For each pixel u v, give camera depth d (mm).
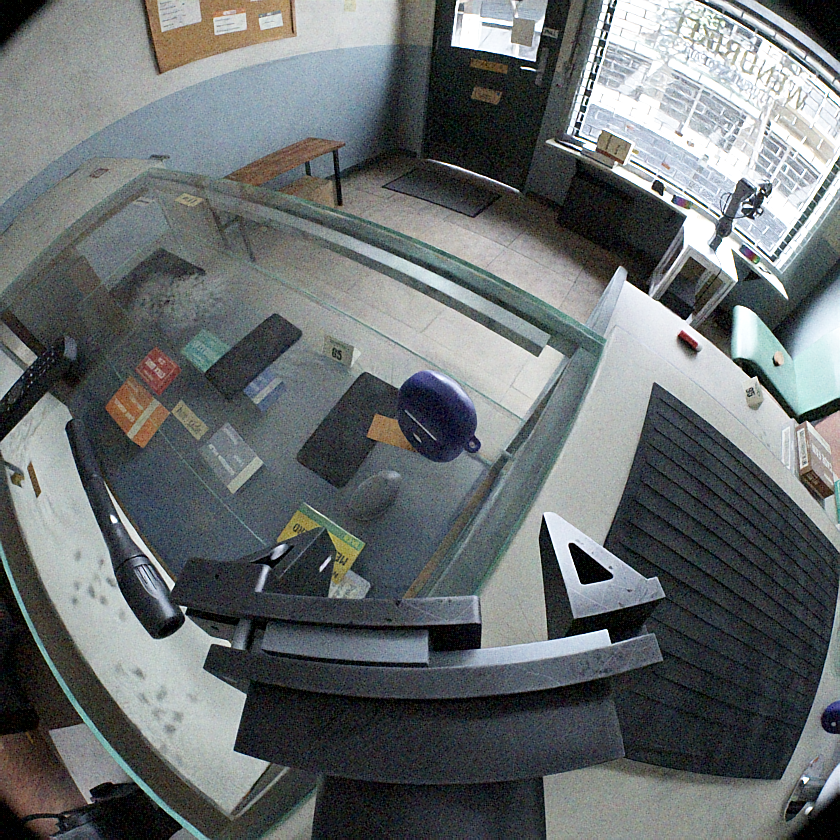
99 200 453
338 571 345
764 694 134
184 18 527
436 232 1870
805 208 885
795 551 197
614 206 1673
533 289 1690
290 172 1799
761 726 118
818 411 798
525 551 208
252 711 53
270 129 1440
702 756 120
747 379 431
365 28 1243
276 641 67
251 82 1101
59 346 236
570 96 1335
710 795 96
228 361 459
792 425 358
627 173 1496
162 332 678
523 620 188
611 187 1683
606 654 53
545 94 1479
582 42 979
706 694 148
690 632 174
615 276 471
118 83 574
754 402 392
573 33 983
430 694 53
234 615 73
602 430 250
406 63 1670
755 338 1035
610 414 257
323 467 399
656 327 454
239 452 396
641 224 1803
